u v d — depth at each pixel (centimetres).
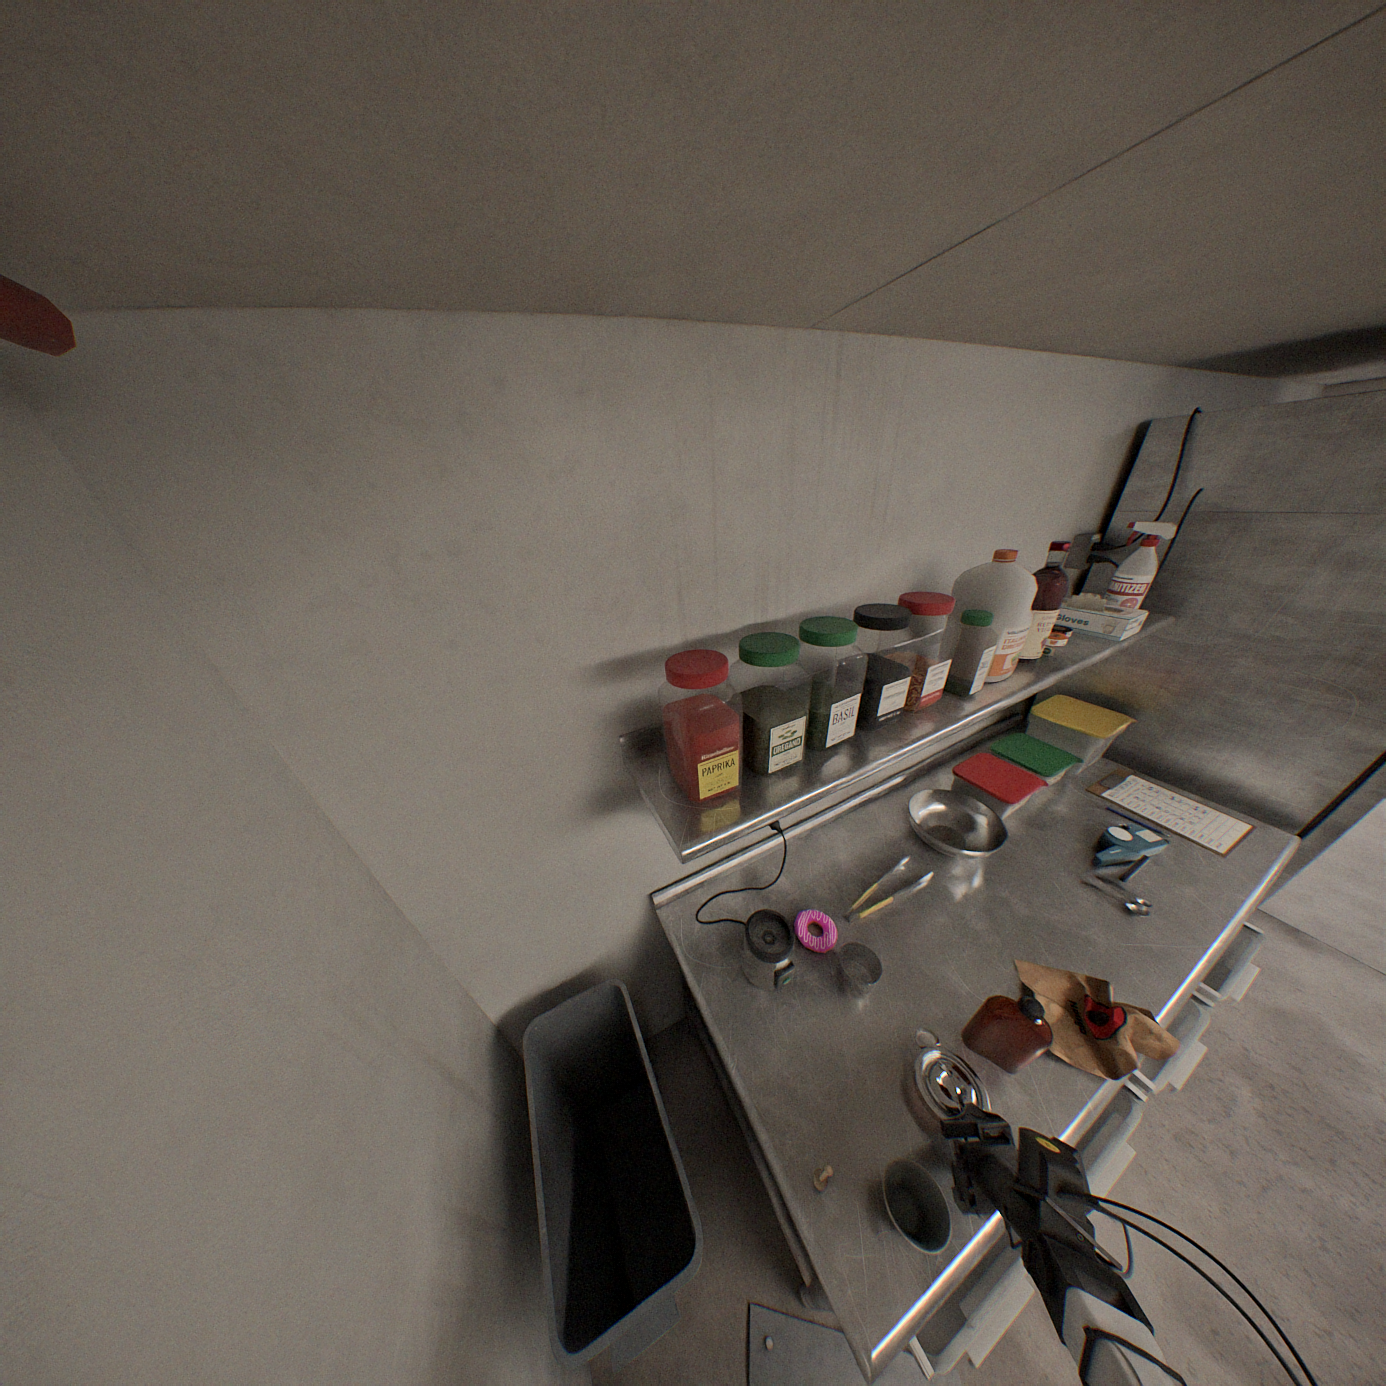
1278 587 93.8
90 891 28.0
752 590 76.0
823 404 65.5
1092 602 105.3
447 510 50.2
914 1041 71.9
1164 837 102.9
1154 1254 89.5
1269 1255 86.6
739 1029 77.1
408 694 57.8
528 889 85.1
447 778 66.1
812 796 62.9
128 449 36.5
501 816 74.0
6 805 24.8
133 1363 21.9
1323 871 166.1
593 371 50.2
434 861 72.0
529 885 84.7
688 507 63.6
